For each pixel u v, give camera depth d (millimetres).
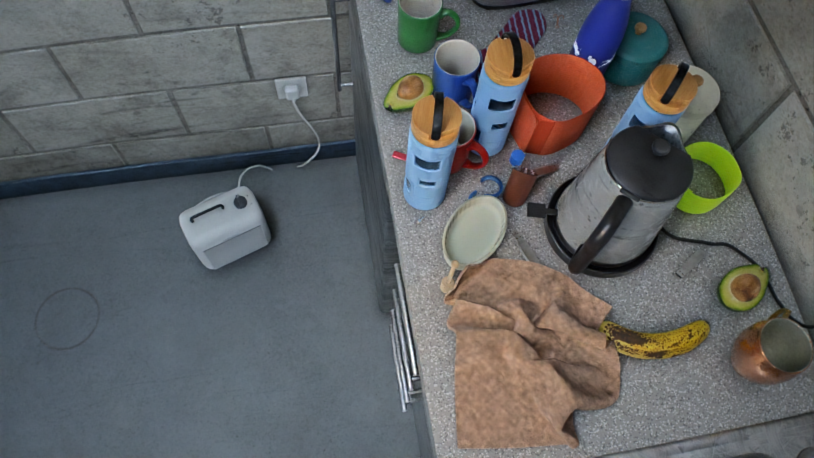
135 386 1791
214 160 2021
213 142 1951
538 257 1016
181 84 1681
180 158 2003
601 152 880
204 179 2073
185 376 1808
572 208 950
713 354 960
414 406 1590
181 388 1793
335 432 1759
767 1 988
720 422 918
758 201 1086
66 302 1884
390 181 1064
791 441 907
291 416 1773
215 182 2070
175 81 1666
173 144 1927
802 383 946
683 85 885
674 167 836
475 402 913
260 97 1785
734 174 1053
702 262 1024
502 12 1230
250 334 1865
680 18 1240
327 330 1878
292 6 1492
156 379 1801
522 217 1045
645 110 914
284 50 1625
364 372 1830
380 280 1645
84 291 1900
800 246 995
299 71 1709
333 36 1472
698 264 1022
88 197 2031
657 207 838
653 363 951
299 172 2098
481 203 1040
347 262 1970
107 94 1668
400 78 1115
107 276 1923
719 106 1158
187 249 1969
